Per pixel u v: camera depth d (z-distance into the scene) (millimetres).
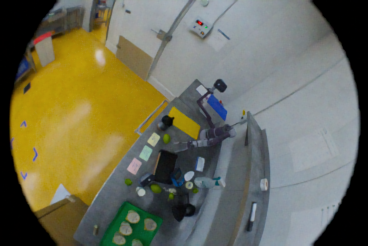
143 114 1658
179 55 1394
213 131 837
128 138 1360
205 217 528
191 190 661
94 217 247
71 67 996
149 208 456
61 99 807
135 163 541
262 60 923
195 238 411
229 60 1153
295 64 593
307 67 413
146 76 1821
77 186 643
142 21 1013
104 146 1104
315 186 132
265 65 943
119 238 225
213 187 718
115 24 1181
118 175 454
